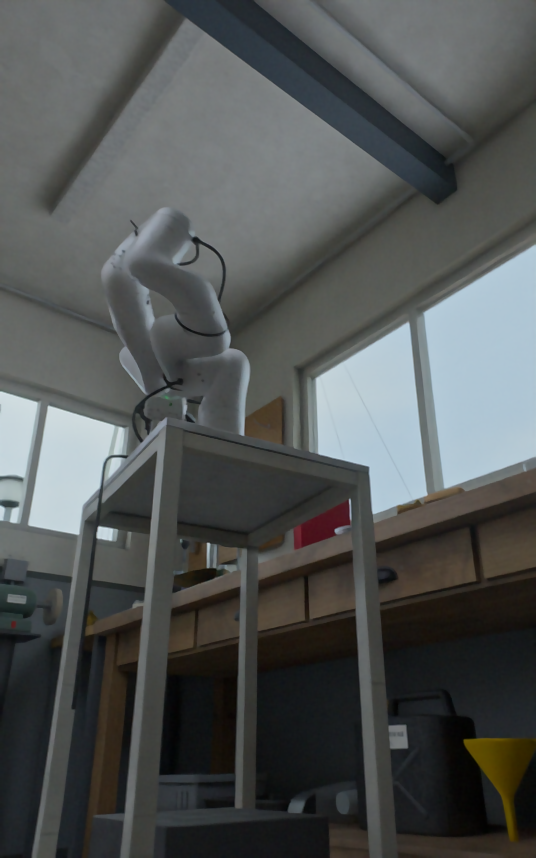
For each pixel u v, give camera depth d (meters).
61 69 2.345
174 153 2.660
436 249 2.668
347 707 2.381
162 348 1.349
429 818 1.534
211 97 2.443
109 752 2.414
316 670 2.548
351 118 2.364
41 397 3.387
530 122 2.466
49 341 3.468
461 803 1.543
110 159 2.615
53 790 1.176
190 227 1.276
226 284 3.376
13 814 2.664
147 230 1.232
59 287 3.389
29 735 2.788
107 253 3.168
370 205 2.917
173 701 3.184
